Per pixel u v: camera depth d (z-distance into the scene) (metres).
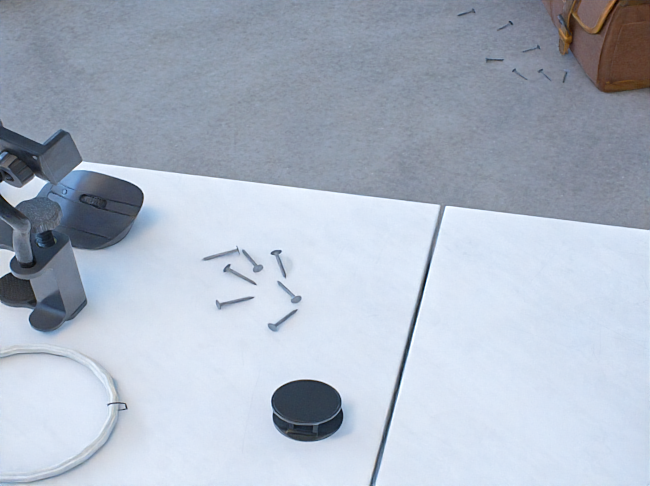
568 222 1.311
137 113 2.473
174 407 1.176
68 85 2.526
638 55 2.409
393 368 1.200
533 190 2.329
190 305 1.251
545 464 1.132
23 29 2.635
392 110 2.467
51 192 1.345
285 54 2.574
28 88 2.522
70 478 1.130
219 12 2.659
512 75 2.524
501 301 1.248
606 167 2.363
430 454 1.140
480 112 2.460
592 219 2.283
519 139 2.412
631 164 2.366
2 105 2.493
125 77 2.538
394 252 1.289
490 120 2.445
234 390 1.187
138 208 1.283
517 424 1.158
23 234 1.109
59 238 1.175
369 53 2.572
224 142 2.419
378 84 2.514
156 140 2.426
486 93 2.493
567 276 1.266
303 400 1.141
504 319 1.234
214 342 1.222
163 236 1.308
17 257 1.144
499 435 1.151
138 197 1.280
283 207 1.330
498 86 2.505
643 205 2.302
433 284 1.262
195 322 1.237
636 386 1.182
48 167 1.086
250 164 2.382
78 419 1.169
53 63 2.568
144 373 1.201
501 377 1.191
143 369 1.203
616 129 2.425
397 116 2.456
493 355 1.207
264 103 2.485
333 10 2.658
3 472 1.122
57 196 1.286
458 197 2.321
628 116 2.446
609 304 1.243
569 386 1.184
